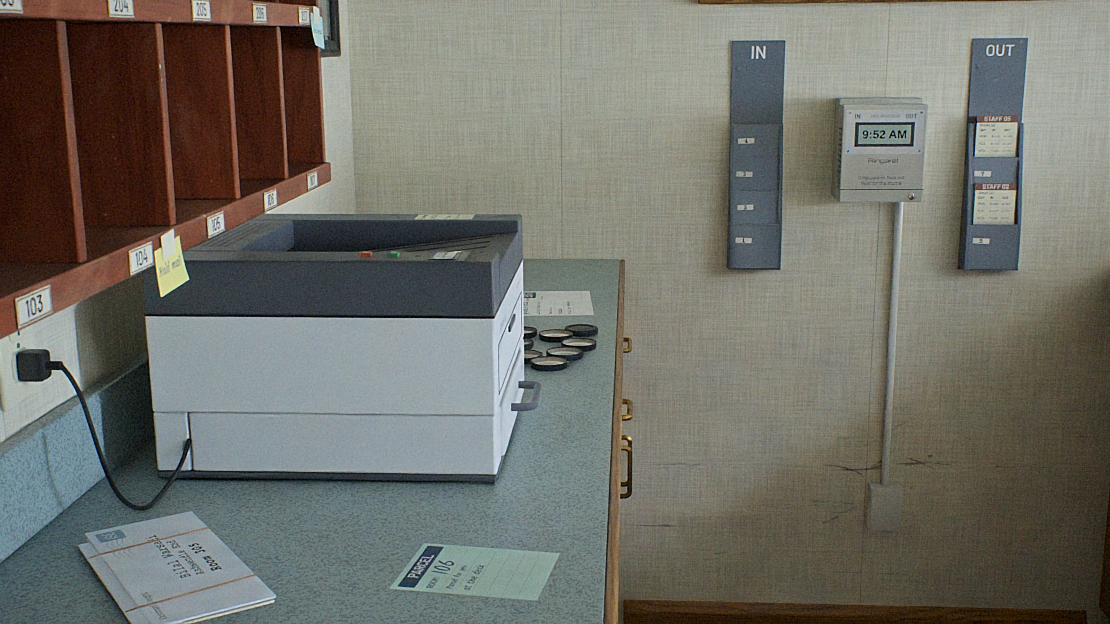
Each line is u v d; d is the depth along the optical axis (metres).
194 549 1.200
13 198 0.791
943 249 2.750
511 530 1.260
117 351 1.506
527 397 1.724
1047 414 2.815
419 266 1.337
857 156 2.604
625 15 2.682
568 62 2.710
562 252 2.800
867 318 2.792
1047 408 2.812
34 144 0.783
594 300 2.356
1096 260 2.736
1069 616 2.905
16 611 1.092
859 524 2.897
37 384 1.291
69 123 0.782
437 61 2.726
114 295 1.496
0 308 0.690
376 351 1.360
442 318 1.348
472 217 1.658
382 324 1.353
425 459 1.383
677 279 2.798
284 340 1.363
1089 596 2.901
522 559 1.189
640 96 2.717
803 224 2.756
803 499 2.892
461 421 1.371
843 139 2.598
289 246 1.629
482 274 1.335
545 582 1.138
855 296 2.783
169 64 1.091
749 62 2.684
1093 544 2.874
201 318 1.363
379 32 2.720
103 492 1.375
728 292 2.798
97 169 0.949
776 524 2.909
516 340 1.614
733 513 2.909
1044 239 2.732
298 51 1.404
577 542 1.229
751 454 2.876
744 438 2.869
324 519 1.293
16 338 1.243
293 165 1.409
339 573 1.162
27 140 0.782
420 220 1.639
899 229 2.726
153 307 1.364
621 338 2.059
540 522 1.280
